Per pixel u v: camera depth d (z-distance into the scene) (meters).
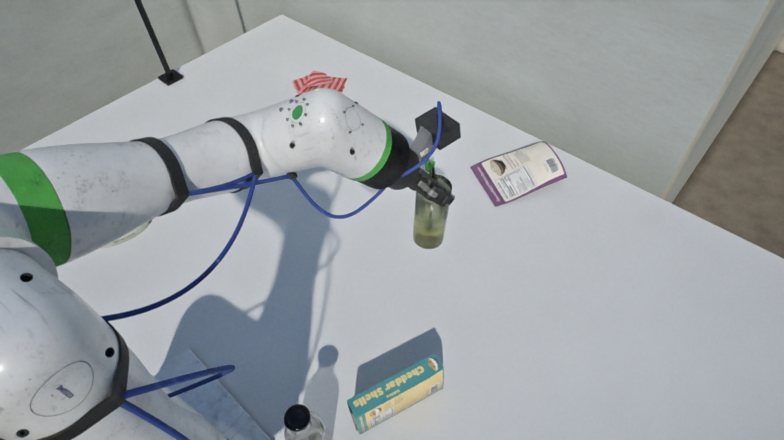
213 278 1.132
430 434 0.896
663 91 1.168
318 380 0.969
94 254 1.191
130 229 0.569
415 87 1.565
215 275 1.138
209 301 1.094
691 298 1.049
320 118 0.640
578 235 1.168
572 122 1.392
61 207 0.481
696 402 0.912
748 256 1.111
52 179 0.481
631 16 1.114
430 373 0.877
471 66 1.513
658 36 1.101
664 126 1.219
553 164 1.248
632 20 1.118
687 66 1.099
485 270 1.116
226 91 1.593
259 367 0.991
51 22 2.091
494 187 1.265
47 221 0.470
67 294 0.368
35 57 2.109
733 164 2.451
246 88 1.599
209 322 1.060
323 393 0.952
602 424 0.894
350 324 1.044
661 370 0.953
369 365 0.984
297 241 1.191
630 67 1.186
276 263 1.152
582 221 1.194
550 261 1.125
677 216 1.192
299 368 0.986
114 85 2.426
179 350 1.021
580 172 1.299
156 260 1.172
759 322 1.008
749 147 2.523
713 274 1.085
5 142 2.179
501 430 0.895
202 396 0.947
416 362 0.984
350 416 0.922
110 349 0.388
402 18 1.583
